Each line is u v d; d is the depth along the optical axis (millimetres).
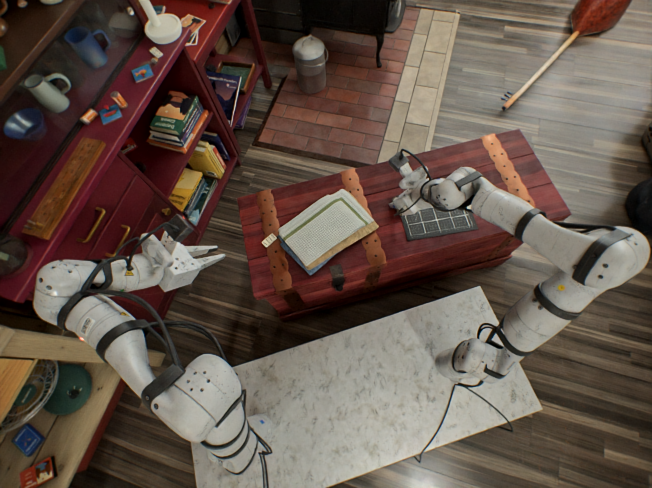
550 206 1119
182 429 444
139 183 1175
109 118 1044
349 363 1148
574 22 2112
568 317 633
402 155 911
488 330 1164
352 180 1197
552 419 1336
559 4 2240
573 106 1915
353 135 1907
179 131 1341
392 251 1089
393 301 1549
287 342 1505
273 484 1027
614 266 507
